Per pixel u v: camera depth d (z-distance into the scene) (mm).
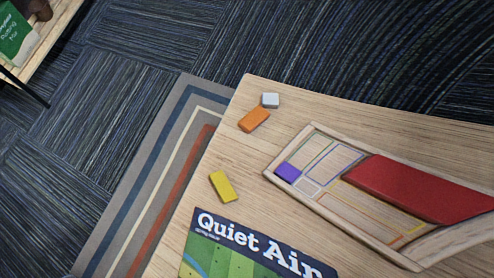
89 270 1062
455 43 1006
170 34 1415
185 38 1368
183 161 1107
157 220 1048
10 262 1203
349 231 515
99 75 1476
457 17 1038
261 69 1152
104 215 1134
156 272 596
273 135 626
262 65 1157
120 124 1293
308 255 525
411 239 510
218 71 1222
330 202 541
